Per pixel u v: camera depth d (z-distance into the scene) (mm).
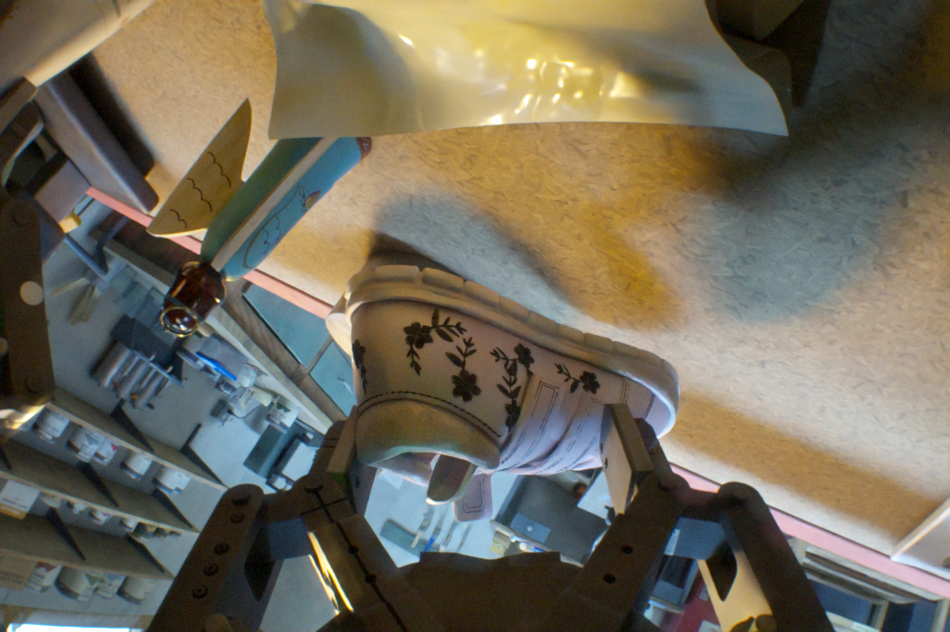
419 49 159
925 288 130
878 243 130
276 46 183
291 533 123
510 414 147
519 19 96
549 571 101
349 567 96
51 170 371
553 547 3683
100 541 1899
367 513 3934
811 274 155
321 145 181
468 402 139
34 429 1351
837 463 240
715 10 63
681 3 60
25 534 1418
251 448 2973
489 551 3715
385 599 89
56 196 377
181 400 2284
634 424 150
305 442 2742
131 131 359
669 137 145
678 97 119
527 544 3170
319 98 180
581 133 162
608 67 121
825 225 137
